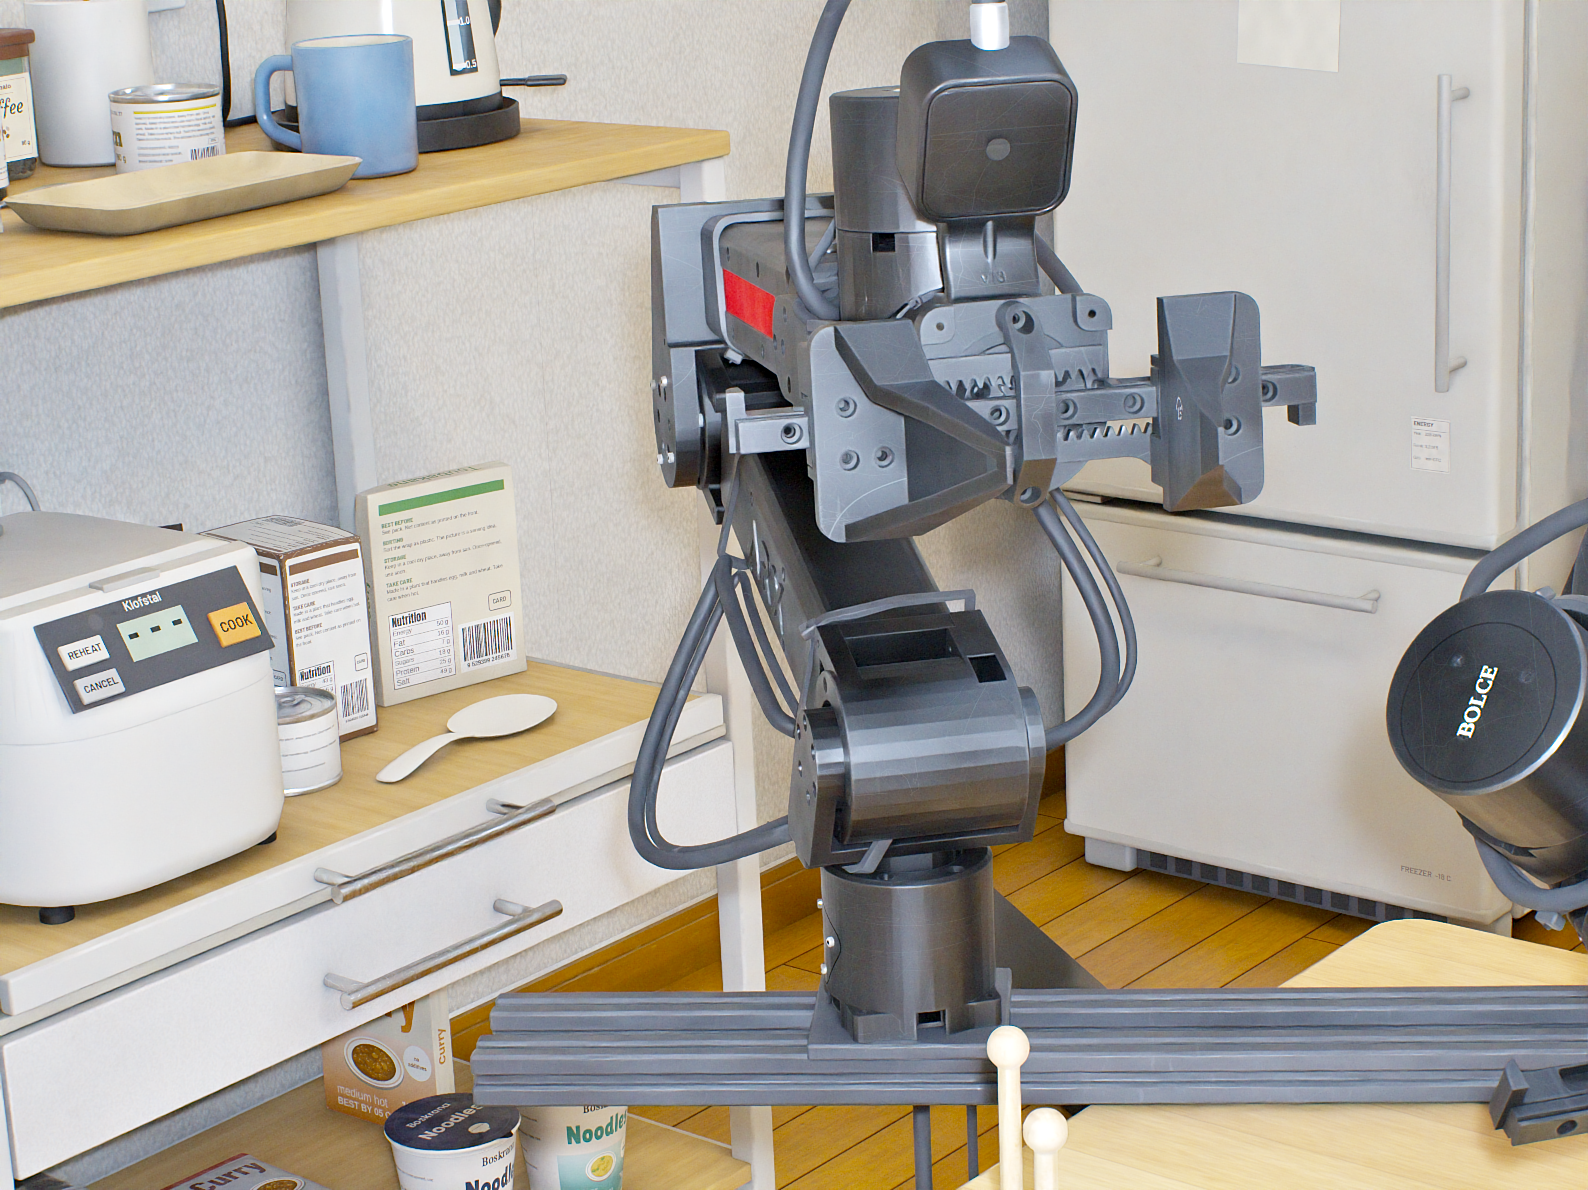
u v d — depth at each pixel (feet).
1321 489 9.847
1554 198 9.508
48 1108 6.405
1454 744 2.916
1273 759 10.197
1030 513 11.329
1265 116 9.659
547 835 7.454
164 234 6.446
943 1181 8.669
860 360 2.897
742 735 7.975
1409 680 2.978
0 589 6.620
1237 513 10.063
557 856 7.491
